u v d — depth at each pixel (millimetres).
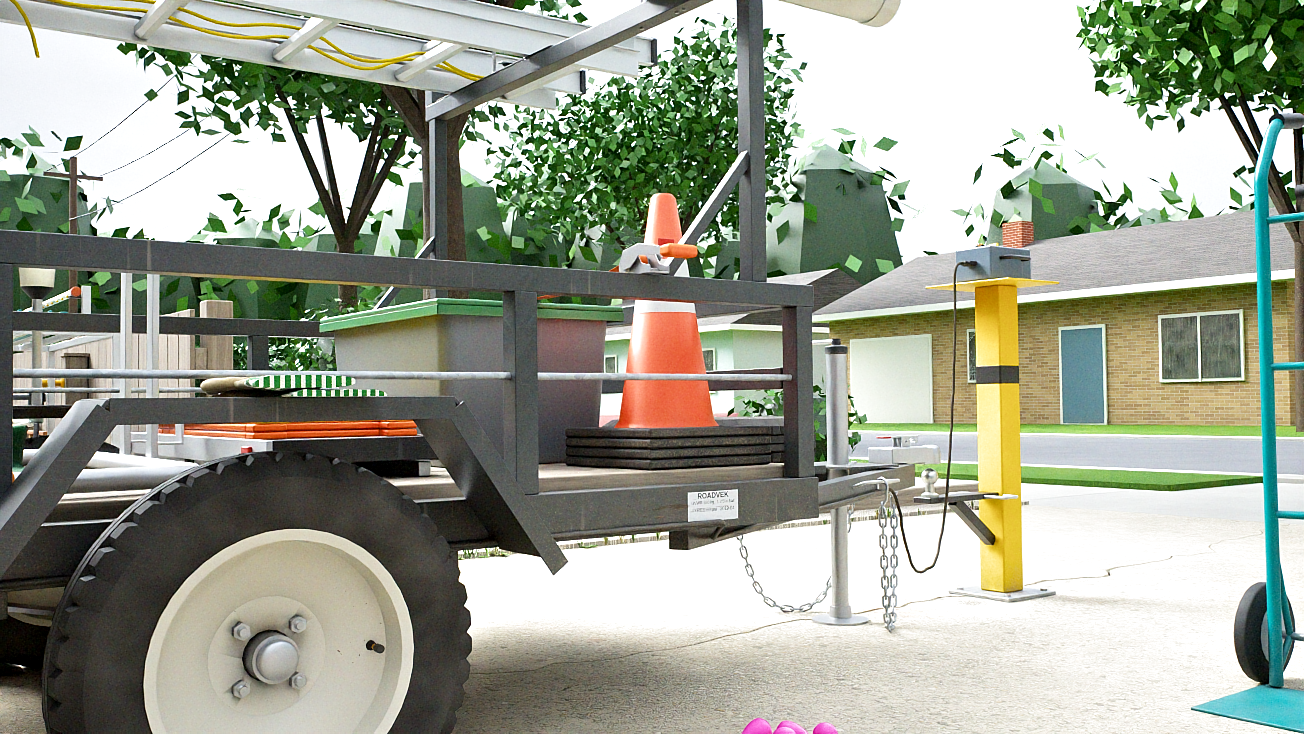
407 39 2946
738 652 2722
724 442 2126
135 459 1979
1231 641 2781
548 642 2863
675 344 2165
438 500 1723
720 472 2096
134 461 1971
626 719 2153
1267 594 2307
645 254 1932
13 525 1239
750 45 2108
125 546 1341
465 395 2200
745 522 2058
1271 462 2301
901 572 3968
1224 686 2348
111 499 1516
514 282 1806
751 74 2107
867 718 2141
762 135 2118
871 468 3253
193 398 1351
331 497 1474
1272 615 2297
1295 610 3176
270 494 1430
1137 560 4196
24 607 1445
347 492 1487
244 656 1485
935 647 2752
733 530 2211
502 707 2250
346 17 2478
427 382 2230
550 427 2311
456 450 1648
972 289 3612
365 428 2011
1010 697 2281
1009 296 3492
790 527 5435
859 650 2729
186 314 4039
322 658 1543
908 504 6276
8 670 2576
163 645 1405
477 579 3920
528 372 1816
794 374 2154
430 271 1724
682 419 2141
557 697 2322
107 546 1356
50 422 4949
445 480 1829
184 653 1425
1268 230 2313
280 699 1509
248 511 1413
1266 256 2310
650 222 2218
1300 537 4828
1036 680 2417
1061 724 2087
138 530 1352
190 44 2667
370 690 1555
